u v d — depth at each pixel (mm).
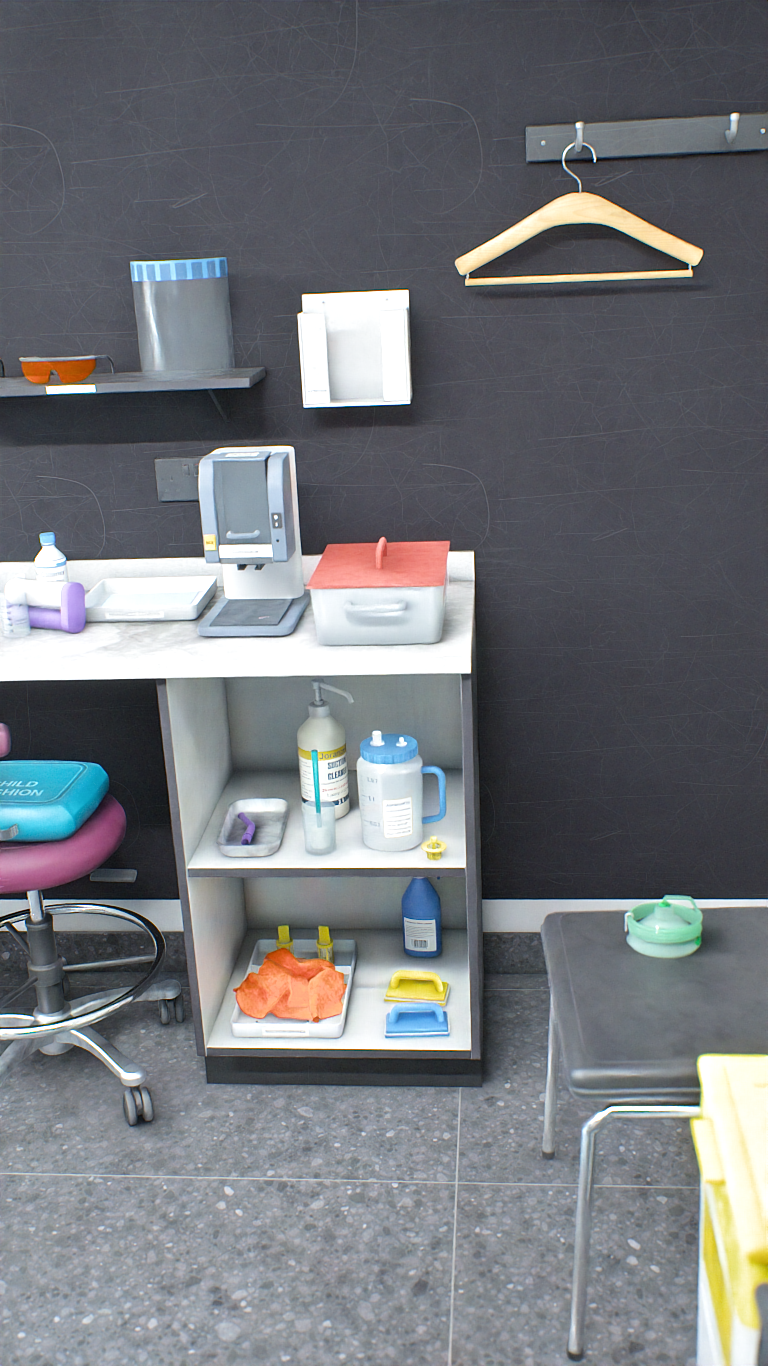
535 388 2454
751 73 2247
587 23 2243
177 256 2429
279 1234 2157
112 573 2633
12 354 2516
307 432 2517
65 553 2640
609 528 2530
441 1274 2059
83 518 2613
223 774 2657
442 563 2274
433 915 2687
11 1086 2569
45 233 2435
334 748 2450
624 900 2793
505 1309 1987
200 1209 2221
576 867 2777
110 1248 2145
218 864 2343
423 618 2182
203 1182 2284
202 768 2473
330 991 2561
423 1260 2088
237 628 2282
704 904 2780
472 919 2320
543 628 2608
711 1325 1526
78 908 2747
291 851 2378
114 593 2598
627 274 2324
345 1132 2392
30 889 2294
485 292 2404
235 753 2734
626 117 2286
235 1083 2540
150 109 2348
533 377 2447
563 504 2522
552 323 2412
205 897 2480
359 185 2361
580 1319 1867
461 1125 2395
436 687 2647
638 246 2355
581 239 2359
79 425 2551
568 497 2516
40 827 2303
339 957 2731
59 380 2427
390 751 2313
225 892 2657
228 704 2698
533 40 2259
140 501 2591
